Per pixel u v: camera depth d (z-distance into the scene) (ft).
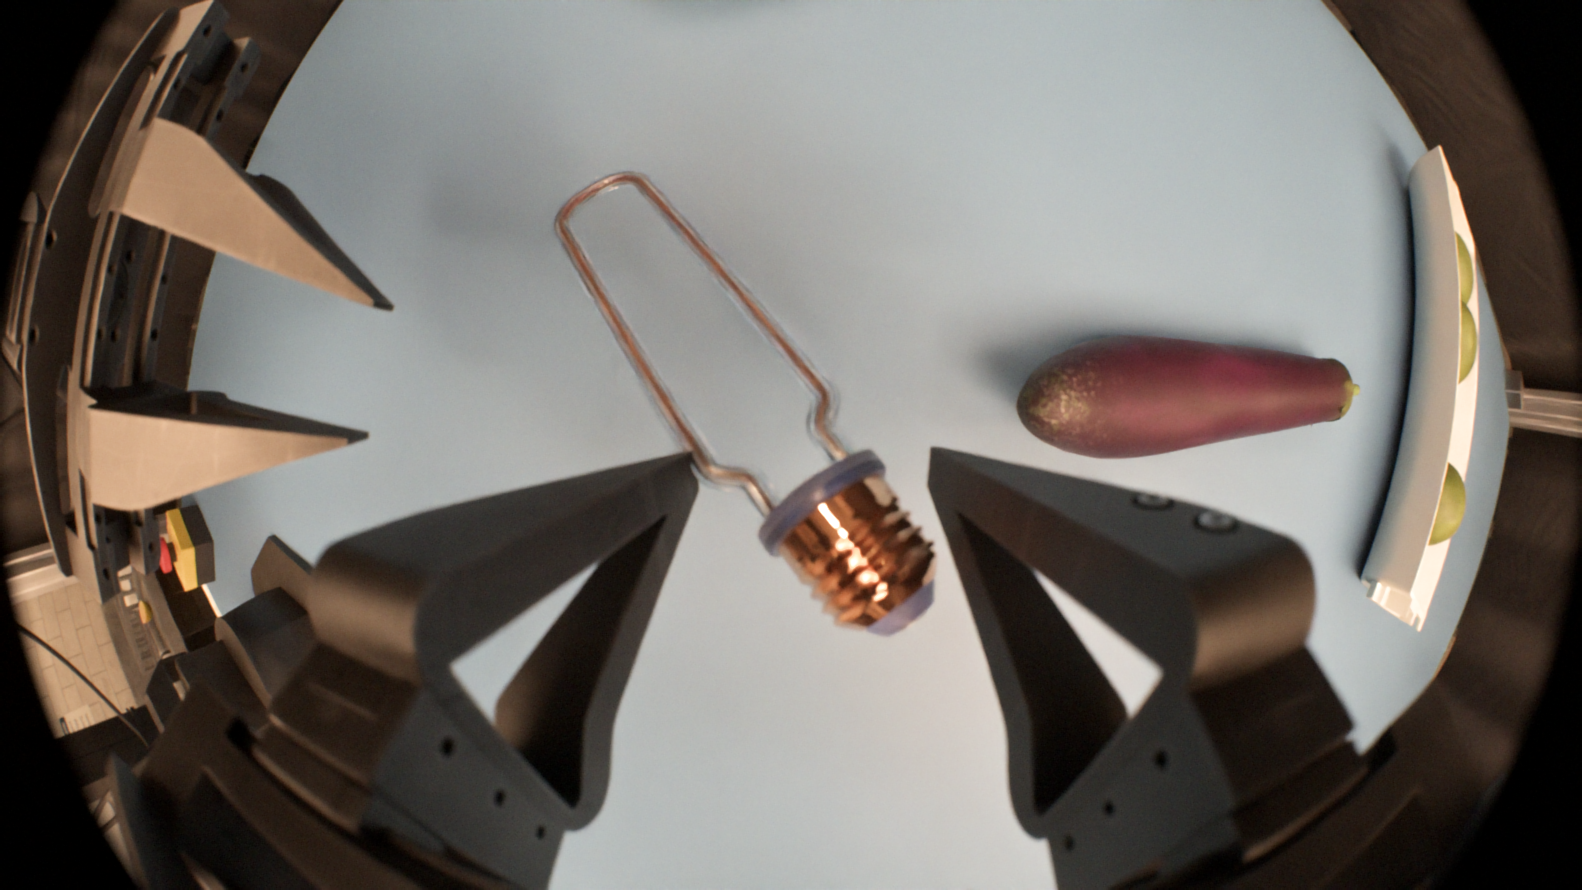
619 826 0.766
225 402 0.207
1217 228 0.576
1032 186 0.610
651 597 0.280
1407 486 0.436
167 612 1.275
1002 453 0.644
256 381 0.803
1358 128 0.472
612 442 0.696
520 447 0.714
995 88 0.601
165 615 1.241
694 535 0.694
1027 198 0.612
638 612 0.262
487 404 0.715
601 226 0.675
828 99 0.628
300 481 0.795
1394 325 0.514
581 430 0.700
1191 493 0.616
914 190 0.628
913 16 0.601
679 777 0.736
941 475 0.320
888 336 0.648
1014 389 0.636
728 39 0.633
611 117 0.661
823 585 0.286
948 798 0.692
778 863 0.737
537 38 0.662
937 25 0.599
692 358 0.676
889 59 0.613
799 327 0.659
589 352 0.690
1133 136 0.581
